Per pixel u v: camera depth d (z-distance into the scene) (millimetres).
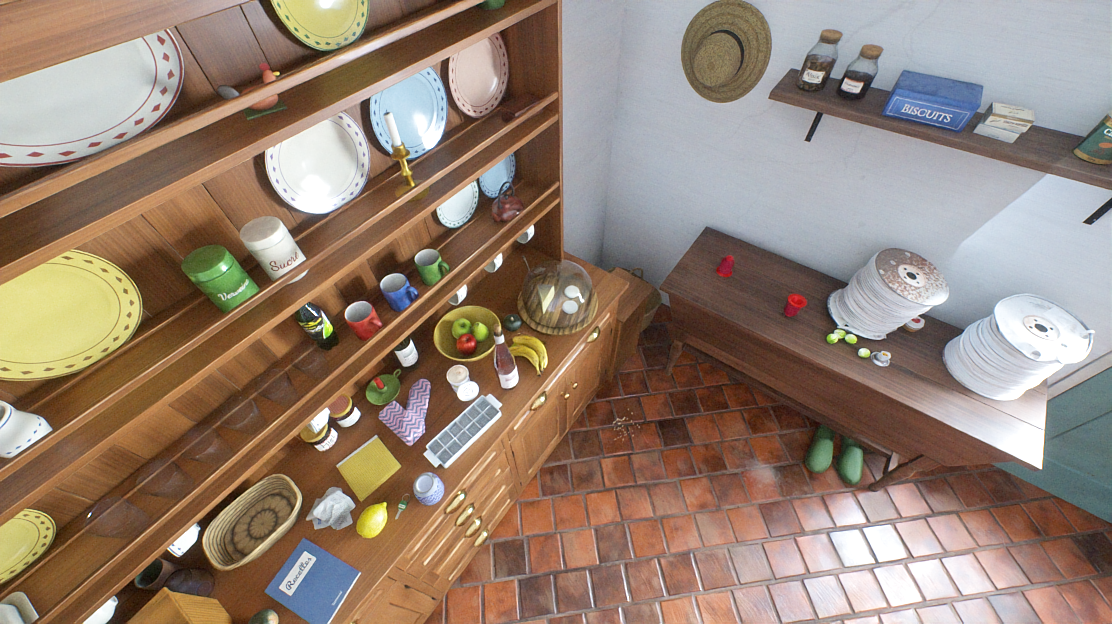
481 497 1686
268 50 897
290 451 1465
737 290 1968
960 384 1649
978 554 1996
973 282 1743
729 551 2036
